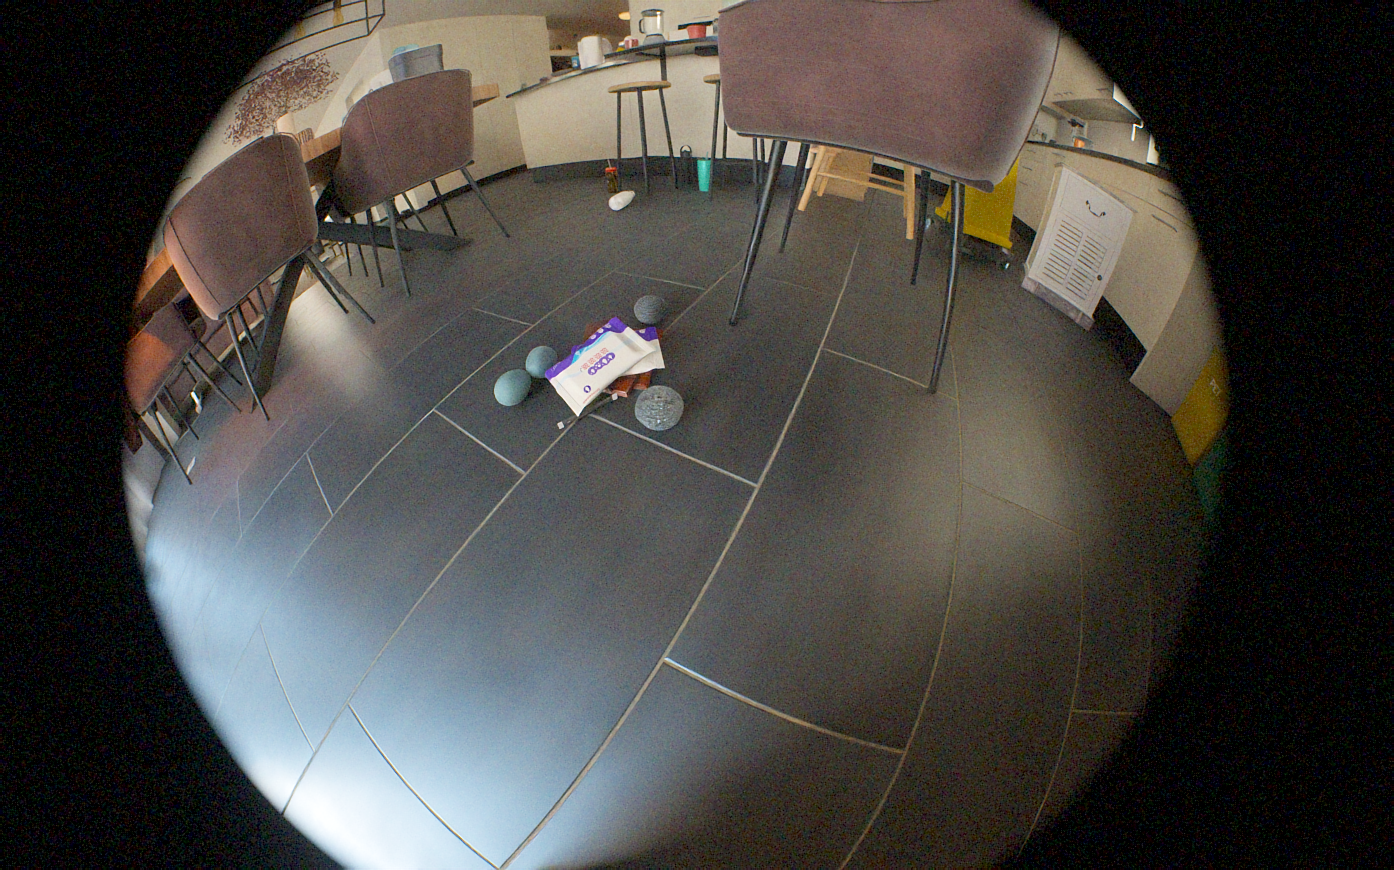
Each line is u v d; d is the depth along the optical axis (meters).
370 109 0.508
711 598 0.373
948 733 0.217
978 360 0.638
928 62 0.208
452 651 0.321
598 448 0.526
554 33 2.977
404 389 0.662
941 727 0.226
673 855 0.170
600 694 0.301
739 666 0.318
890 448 0.495
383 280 1.280
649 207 1.443
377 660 0.293
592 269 0.971
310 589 0.341
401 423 0.588
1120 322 0.675
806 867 0.142
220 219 0.254
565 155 2.231
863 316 0.748
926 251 1.111
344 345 0.873
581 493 0.474
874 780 0.204
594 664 0.324
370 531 0.426
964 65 0.181
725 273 0.902
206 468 0.517
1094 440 0.450
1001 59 0.140
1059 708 0.170
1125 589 0.227
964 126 0.254
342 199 0.822
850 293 0.824
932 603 0.332
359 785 0.156
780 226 1.198
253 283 0.467
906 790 0.184
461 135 0.858
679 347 0.681
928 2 0.132
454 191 3.052
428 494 0.476
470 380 0.658
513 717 0.276
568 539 0.428
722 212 1.335
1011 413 0.525
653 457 0.510
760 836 0.181
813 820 0.185
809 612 0.351
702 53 1.229
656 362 0.596
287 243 0.520
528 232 1.349
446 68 1.957
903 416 0.537
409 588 0.371
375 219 3.413
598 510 0.456
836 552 0.396
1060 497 0.385
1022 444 0.472
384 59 1.322
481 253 1.238
